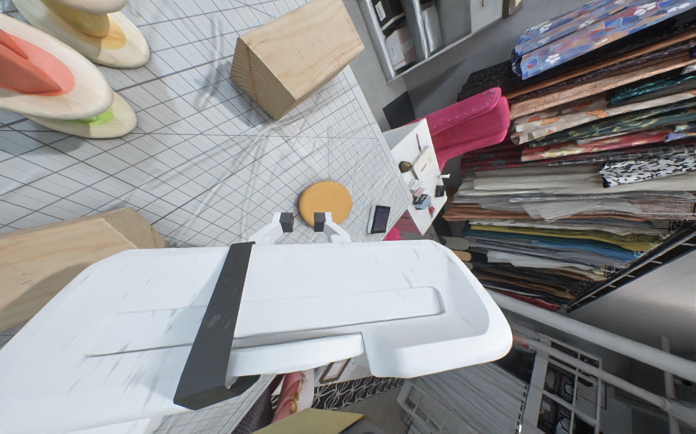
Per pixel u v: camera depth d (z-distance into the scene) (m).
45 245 0.130
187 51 0.215
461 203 2.690
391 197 0.582
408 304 0.081
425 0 1.207
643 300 3.017
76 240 0.138
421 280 0.090
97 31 0.158
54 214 0.178
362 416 0.070
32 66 0.109
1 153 0.155
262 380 0.392
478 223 2.675
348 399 2.604
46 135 0.167
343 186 0.399
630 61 0.951
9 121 0.154
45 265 0.132
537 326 6.557
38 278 0.131
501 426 3.978
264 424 0.884
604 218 1.795
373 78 1.613
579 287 3.039
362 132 0.435
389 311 0.077
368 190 0.496
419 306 0.081
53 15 0.152
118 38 0.176
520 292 4.270
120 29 0.175
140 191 0.213
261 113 0.281
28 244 0.125
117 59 0.178
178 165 0.230
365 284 0.085
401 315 0.076
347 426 0.063
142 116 0.202
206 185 0.254
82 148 0.181
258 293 0.076
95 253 0.146
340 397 2.437
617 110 1.082
